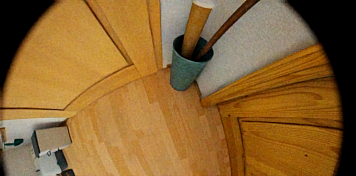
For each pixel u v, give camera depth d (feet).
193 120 2.453
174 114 2.416
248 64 0.685
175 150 2.501
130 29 0.715
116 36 0.752
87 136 2.340
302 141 0.406
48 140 1.296
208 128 2.492
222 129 2.517
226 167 2.644
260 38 0.353
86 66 0.935
